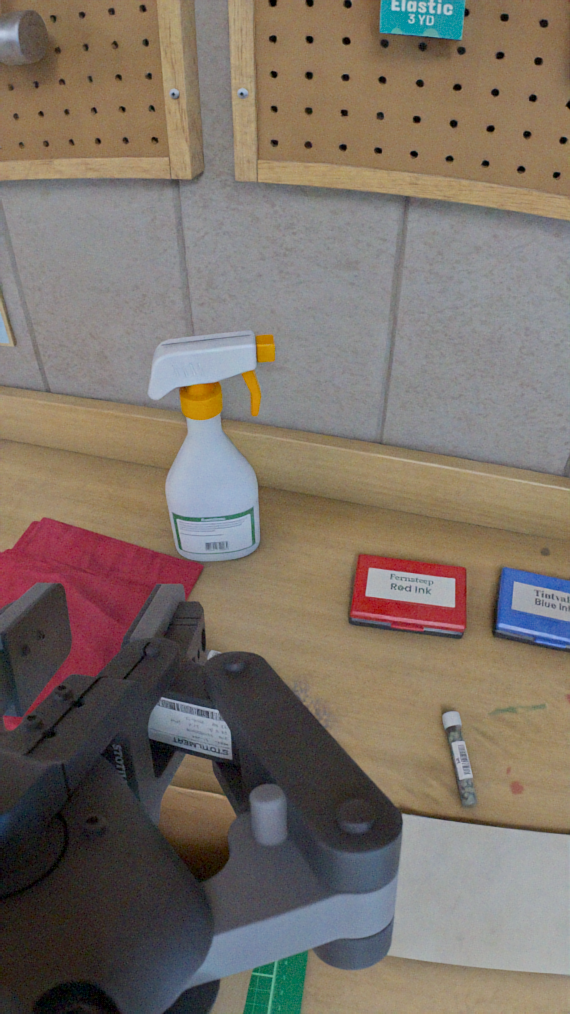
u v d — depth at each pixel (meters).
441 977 0.329
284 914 0.066
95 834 0.070
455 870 0.375
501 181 0.394
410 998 0.321
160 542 0.604
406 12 0.309
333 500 0.644
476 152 0.386
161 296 0.566
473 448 0.592
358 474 0.611
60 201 0.518
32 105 0.433
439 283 0.487
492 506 0.593
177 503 0.533
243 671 0.113
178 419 0.630
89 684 0.099
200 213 0.498
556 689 0.481
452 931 0.344
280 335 0.563
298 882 0.071
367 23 0.344
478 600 0.550
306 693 0.488
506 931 0.341
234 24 0.360
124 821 0.074
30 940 0.054
